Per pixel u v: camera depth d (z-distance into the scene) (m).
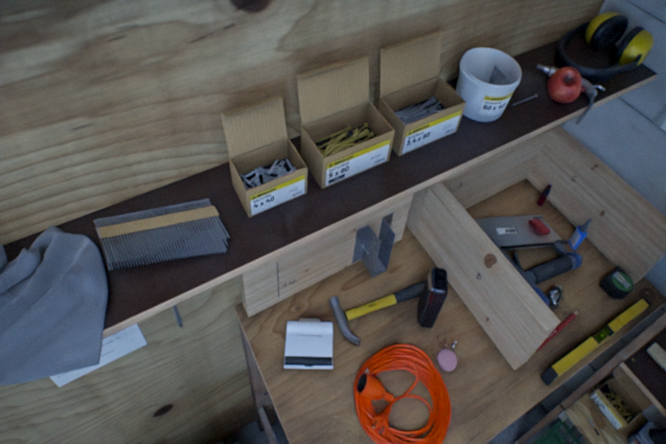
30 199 0.705
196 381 1.378
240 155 0.792
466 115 0.987
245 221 0.783
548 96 1.050
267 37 0.741
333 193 0.833
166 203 0.797
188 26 0.660
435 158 0.904
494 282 1.101
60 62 0.601
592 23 1.151
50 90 0.617
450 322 1.210
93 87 0.645
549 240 1.350
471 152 0.921
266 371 1.103
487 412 1.074
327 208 0.811
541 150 1.458
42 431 1.122
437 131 0.915
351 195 0.833
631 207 1.245
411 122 0.915
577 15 1.182
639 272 1.284
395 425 1.045
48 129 0.650
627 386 1.474
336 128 0.885
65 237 0.716
